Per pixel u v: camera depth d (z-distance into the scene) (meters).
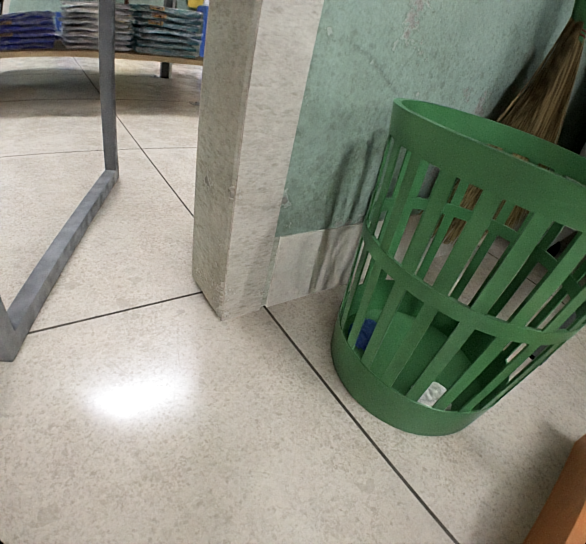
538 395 0.447
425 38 0.355
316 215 0.431
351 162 0.409
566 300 0.690
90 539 0.228
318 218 0.436
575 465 0.327
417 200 0.428
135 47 1.237
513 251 0.214
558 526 0.244
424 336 0.494
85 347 0.369
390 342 0.470
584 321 0.265
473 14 0.369
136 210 0.626
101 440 0.293
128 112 1.144
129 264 0.499
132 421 0.315
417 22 0.336
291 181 0.375
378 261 0.303
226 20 0.287
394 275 0.287
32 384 0.318
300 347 0.437
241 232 0.374
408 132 0.248
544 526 0.270
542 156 0.368
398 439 0.358
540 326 0.588
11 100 1.067
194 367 0.381
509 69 0.474
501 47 0.434
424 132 0.231
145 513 0.254
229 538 0.253
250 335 0.436
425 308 0.273
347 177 0.421
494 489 0.325
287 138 0.335
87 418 0.306
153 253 0.532
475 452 0.359
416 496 0.309
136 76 1.745
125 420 0.314
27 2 2.090
